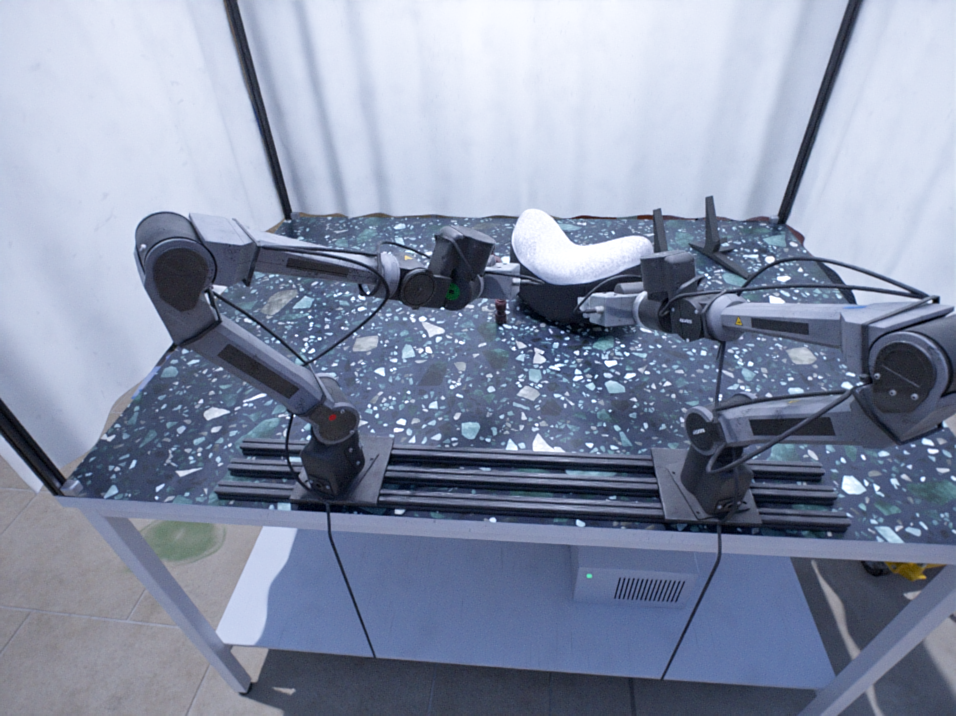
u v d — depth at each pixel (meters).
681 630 1.223
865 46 1.145
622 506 0.749
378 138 1.435
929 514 0.744
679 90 1.314
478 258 0.705
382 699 1.337
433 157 1.461
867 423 0.459
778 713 1.284
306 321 1.160
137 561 0.945
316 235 1.485
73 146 0.857
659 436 0.873
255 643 1.228
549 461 0.815
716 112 1.324
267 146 1.438
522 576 1.337
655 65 1.281
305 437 0.895
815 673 1.142
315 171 1.512
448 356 1.051
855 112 1.155
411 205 1.550
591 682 1.352
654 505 0.747
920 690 1.310
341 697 1.343
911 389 0.408
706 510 0.719
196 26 1.166
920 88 0.985
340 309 1.192
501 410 0.930
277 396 0.648
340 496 0.762
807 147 1.329
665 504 0.740
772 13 1.192
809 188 1.359
